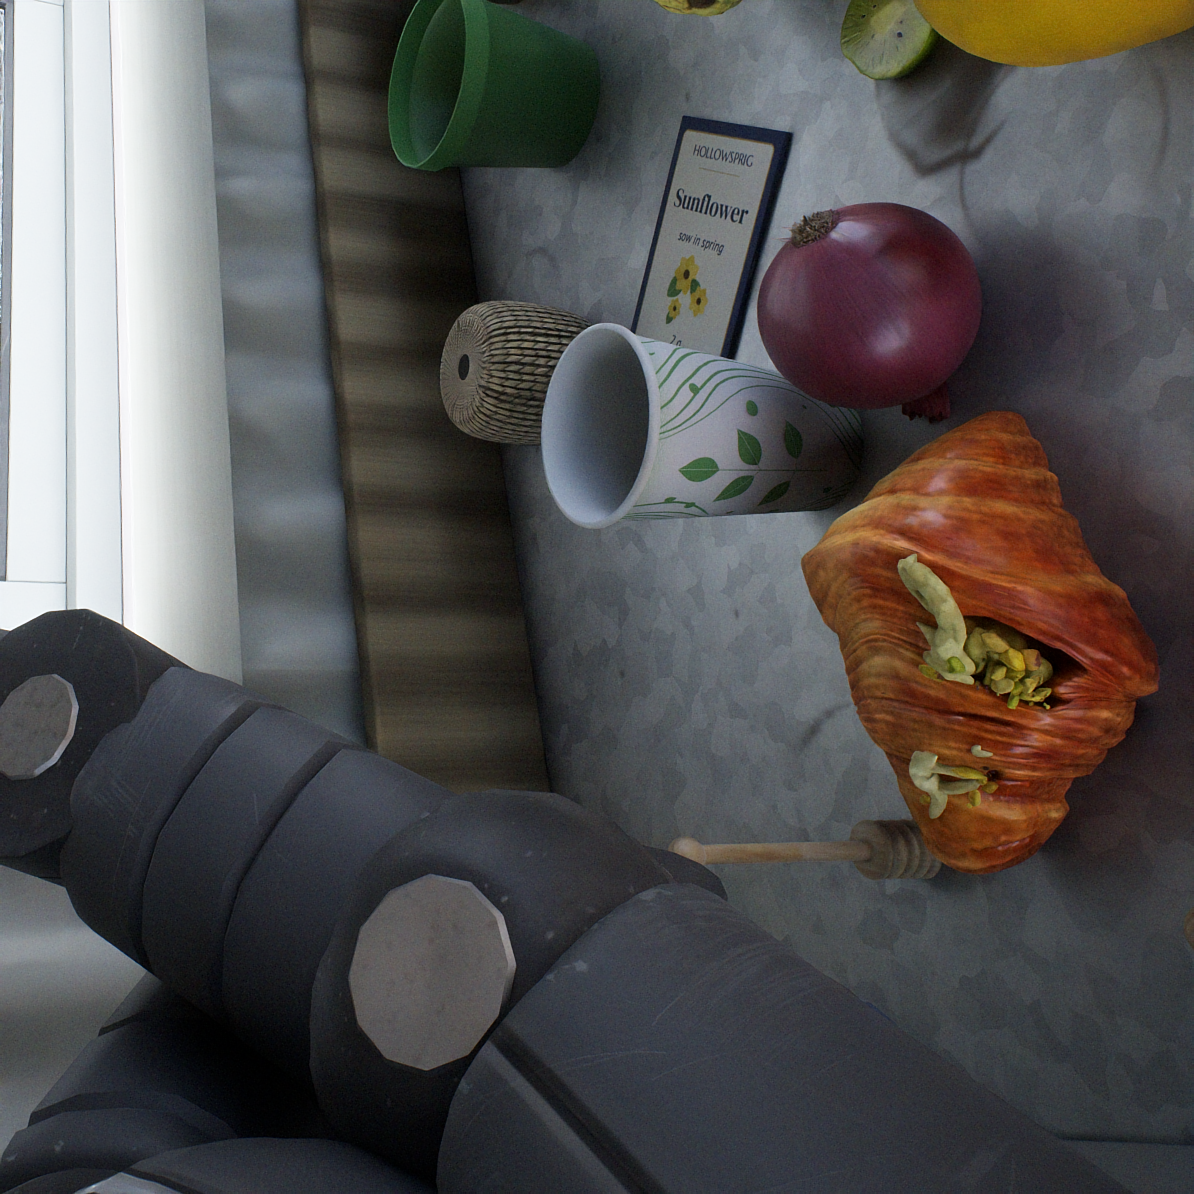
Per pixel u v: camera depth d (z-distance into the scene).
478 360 0.711
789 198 0.608
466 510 0.798
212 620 0.735
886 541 0.434
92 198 0.843
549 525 0.770
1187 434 0.432
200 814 0.115
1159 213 0.447
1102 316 0.462
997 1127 0.083
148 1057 0.117
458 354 0.732
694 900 0.100
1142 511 0.443
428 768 0.720
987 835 0.442
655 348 0.521
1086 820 0.453
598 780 0.705
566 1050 0.089
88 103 0.872
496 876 0.099
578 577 0.738
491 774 0.733
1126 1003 0.438
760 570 0.604
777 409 0.534
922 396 0.509
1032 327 0.486
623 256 0.725
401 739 0.721
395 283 0.848
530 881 0.099
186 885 0.113
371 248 0.852
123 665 0.128
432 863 0.101
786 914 0.574
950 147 0.528
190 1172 0.096
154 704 0.125
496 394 0.700
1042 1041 0.463
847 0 0.587
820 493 0.553
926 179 0.537
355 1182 0.094
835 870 0.551
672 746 0.651
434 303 0.854
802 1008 0.090
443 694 0.742
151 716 0.124
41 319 0.819
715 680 0.626
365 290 0.836
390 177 0.883
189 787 0.117
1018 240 0.495
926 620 0.427
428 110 0.807
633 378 0.572
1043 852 0.466
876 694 0.453
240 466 0.804
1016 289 0.494
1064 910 0.458
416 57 0.802
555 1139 0.085
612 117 0.747
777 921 0.578
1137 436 0.447
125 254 0.814
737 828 0.605
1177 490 0.434
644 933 0.095
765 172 0.620
